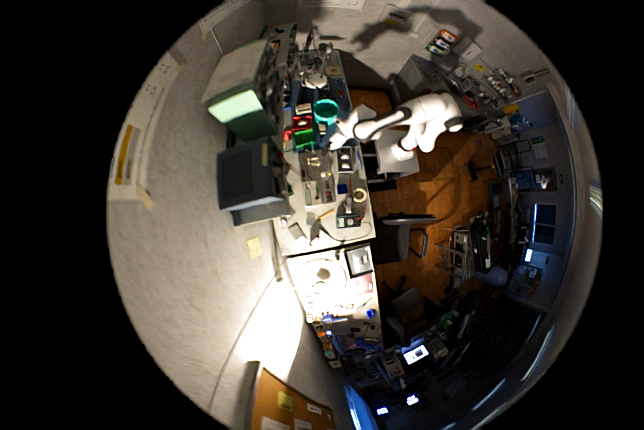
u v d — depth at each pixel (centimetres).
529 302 113.5
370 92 180.8
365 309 117.3
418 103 40.1
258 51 19.1
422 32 55.7
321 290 98.6
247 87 21.5
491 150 272.7
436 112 39.7
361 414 61.2
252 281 50.3
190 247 20.7
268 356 33.2
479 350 260.1
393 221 106.2
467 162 237.8
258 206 51.6
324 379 68.6
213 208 34.3
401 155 103.9
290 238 94.8
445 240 228.4
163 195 12.3
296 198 94.4
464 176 235.4
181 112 12.1
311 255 103.7
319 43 76.2
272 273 75.4
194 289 17.6
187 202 21.5
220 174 33.8
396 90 160.4
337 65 91.4
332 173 99.0
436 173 215.1
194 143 22.1
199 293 18.8
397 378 88.8
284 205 54.4
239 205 36.8
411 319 214.0
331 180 98.2
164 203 12.7
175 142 13.8
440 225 222.6
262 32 31.2
